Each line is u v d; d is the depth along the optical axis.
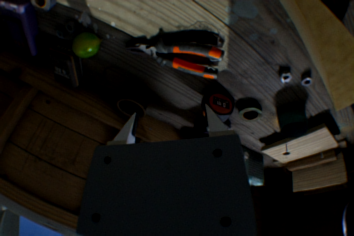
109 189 0.105
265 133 0.443
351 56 0.092
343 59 0.099
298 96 0.290
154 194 0.098
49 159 0.355
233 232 0.076
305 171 0.484
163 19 0.226
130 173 0.110
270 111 0.356
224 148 0.110
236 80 0.305
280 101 0.319
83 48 0.244
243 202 0.085
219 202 0.088
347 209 0.155
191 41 0.254
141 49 0.272
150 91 0.396
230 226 0.078
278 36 0.201
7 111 0.287
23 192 0.257
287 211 0.838
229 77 0.304
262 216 0.695
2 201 0.229
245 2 0.173
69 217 0.299
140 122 0.477
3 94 0.316
